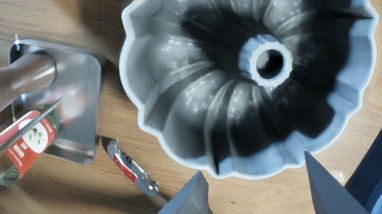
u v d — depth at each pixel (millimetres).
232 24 232
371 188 526
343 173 378
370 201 514
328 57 250
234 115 300
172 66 264
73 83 276
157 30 231
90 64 267
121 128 312
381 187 482
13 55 237
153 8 194
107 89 287
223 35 233
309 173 66
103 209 383
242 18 235
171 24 248
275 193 383
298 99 285
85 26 250
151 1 170
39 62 234
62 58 261
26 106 285
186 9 241
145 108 198
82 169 341
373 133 342
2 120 297
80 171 343
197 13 246
